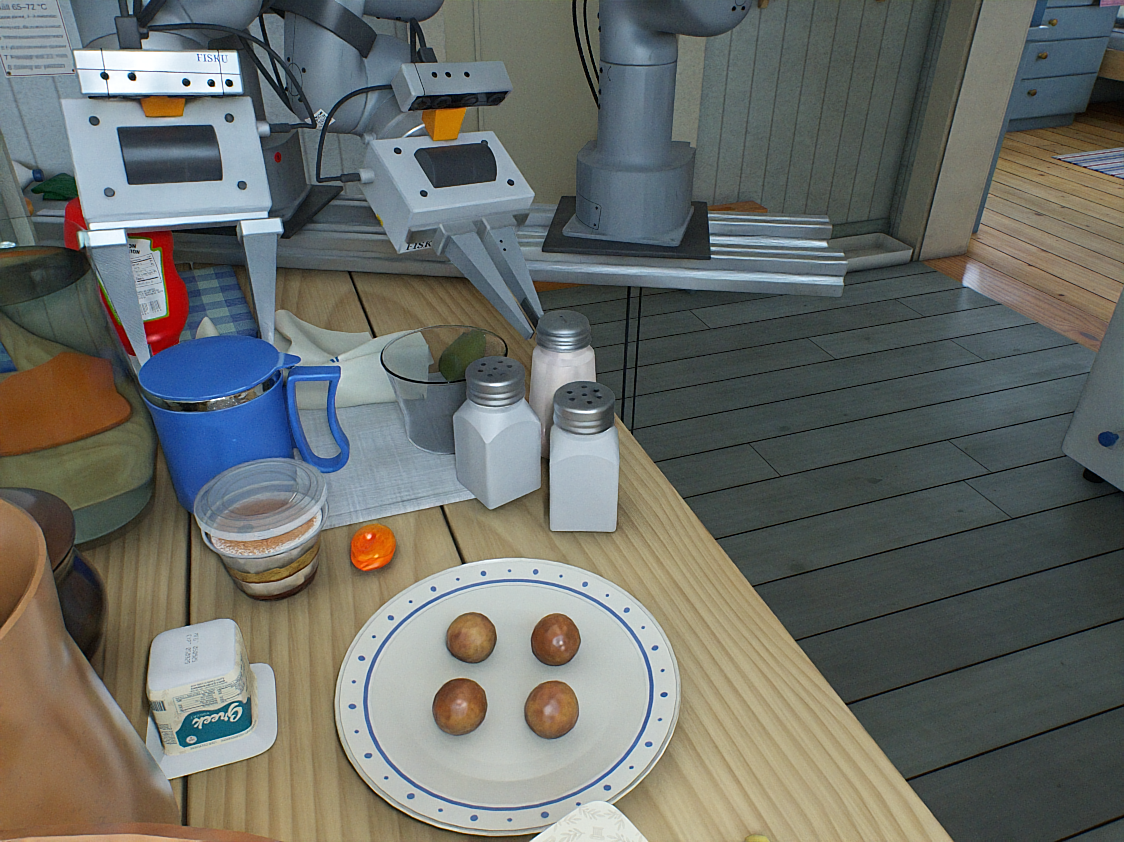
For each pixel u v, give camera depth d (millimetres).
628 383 2372
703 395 2318
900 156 3137
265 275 611
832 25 2789
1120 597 1672
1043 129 4817
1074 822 1274
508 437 574
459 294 917
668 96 879
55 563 406
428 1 697
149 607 520
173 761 425
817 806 410
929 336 2627
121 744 299
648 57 847
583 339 609
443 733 435
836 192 3120
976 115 2913
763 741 441
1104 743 1390
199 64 522
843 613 1627
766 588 1683
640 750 416
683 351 2537
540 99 2692
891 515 1881
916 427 2186
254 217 609
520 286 666
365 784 419
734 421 2206
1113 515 1887
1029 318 2737
